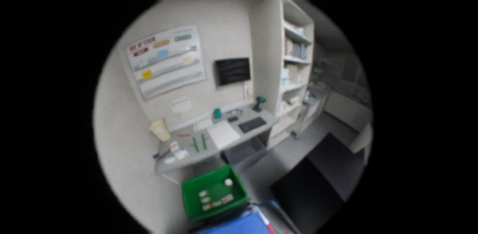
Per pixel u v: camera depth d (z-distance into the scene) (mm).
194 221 386
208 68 728
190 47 526
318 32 802
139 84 467
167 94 667
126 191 167
